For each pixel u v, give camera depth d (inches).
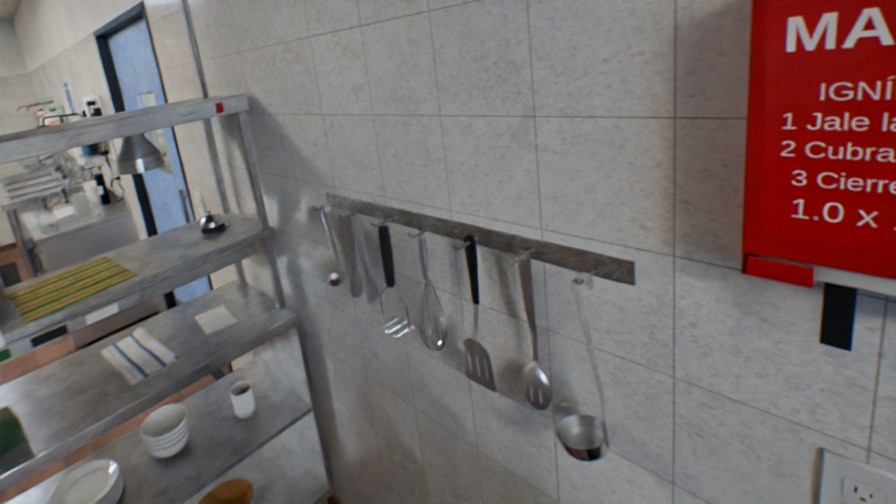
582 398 33.62
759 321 24.17
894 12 16.74
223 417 67.57
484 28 31.86
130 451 64.02
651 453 30.66
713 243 24.83
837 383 22.42
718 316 25.55
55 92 182.89
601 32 26.31
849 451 22.75
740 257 24.07
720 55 22.54
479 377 38.43
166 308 131.10
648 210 26.88
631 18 25.00
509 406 39.36
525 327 35.87
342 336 58.14
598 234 29.52
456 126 35.89
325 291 58.45
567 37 27.81
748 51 21.72
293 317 63.20
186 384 54.44
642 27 24.72
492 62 32.07
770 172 20.54
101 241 127.59
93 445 95.63
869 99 17.74
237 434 64.03
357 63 42.71
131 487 58.27
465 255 36.61
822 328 20.82
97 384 55.08
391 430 55.04
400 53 38.35
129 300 51.55
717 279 25.13
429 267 39.70
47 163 241.21
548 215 31.86
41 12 160.60
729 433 26.69
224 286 74.89
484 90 33.14
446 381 44.87
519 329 36.37
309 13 46.22
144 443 65.05
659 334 28.24
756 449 25.85
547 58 29.07
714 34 22.51
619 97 26.48
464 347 38.64
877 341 20.96
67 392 54.48
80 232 124.19
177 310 69.57
